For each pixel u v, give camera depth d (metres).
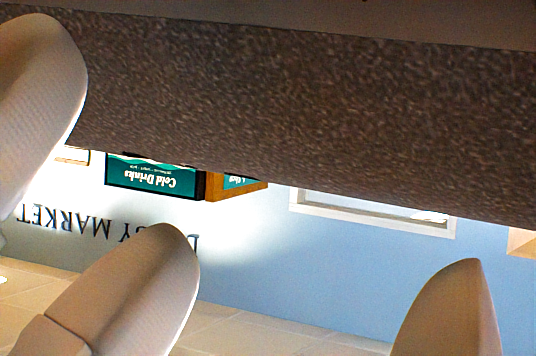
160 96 0.248
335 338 6.407
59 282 7.173
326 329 6.563
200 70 0.234
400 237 6.291
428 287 0.165
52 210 7.481
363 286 6.439
